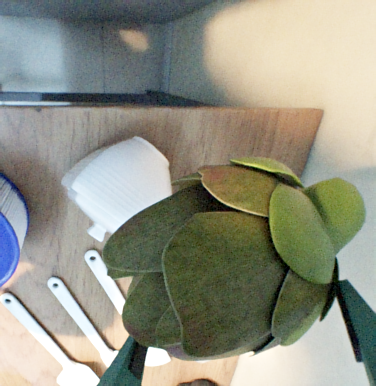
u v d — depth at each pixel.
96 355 0.490
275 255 0.106
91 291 0.413
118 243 0.127
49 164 0.309
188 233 0.110
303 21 0.345
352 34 0.286
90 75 0.877
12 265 0.281
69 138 0.298
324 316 0.126
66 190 0.327
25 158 0.302
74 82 0.881
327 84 0.319
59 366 0.491
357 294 0.108
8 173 0.308
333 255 0.114
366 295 0.293
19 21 0.786
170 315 0.122
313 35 0.332
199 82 0.646
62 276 0.391
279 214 0.104
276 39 0.393
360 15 0.277
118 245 0.126
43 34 0.808
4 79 0.851
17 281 0.384
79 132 0.296
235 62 0.496
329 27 0.311
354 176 0.296
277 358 0.444
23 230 0.305
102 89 0.902
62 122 0.289
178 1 0.555
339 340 0.329
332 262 0.113
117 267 0.125
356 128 0.290
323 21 0.318
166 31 0.823
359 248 0.296
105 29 0.823
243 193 0.110
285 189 0.111
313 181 0.349
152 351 0.491
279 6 0.383
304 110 0.319
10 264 0.281
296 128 0.328
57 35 0.814
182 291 0.105
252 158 0.126
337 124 0.310
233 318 0.107
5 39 0.802
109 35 0.831
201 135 0.316
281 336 0.114
